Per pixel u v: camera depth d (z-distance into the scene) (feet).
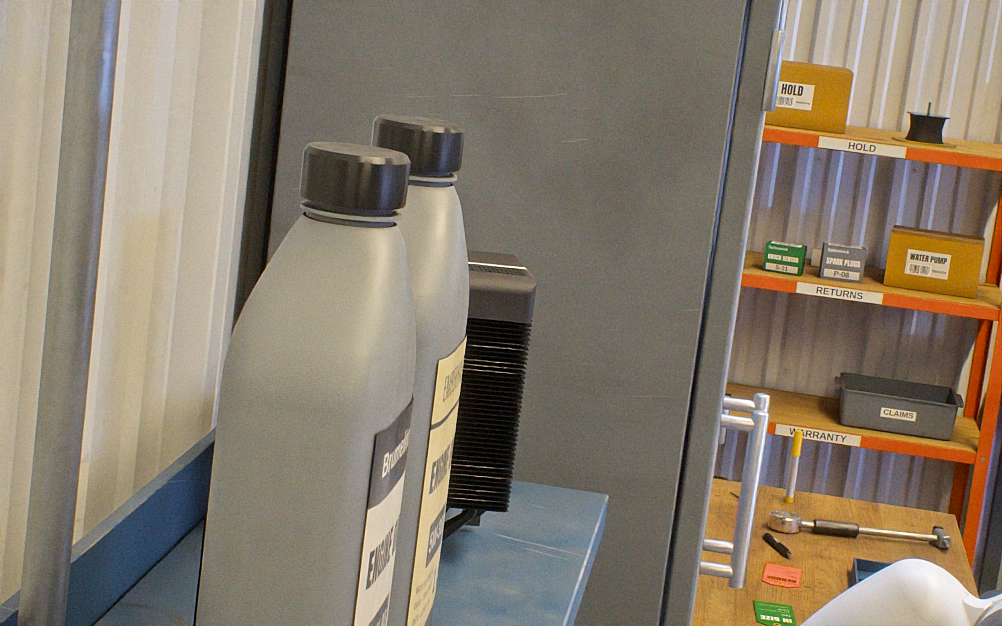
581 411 4.659
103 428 3.838
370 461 2.556
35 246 3.381
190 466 3.860
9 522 3.459
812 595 11.632
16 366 3.401
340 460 2.529
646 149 4.551
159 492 3.673
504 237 4.617
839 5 20.034
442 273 3.020
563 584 3.862
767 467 20.811
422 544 3.067
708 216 4.559
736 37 4.492
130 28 3.662
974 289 19.092
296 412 2.519
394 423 2.625
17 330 3.381
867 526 13.174
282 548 2.548
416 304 2.974
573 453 4.676
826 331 20.535
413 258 3.013
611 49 4.526
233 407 2.538
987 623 5.494
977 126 20.045
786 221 20.370
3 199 3.169
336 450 2.525
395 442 2.638
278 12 4.767
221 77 4.210
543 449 4.682
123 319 3.944
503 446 3.885
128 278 3.939
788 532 12.771
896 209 20.208
